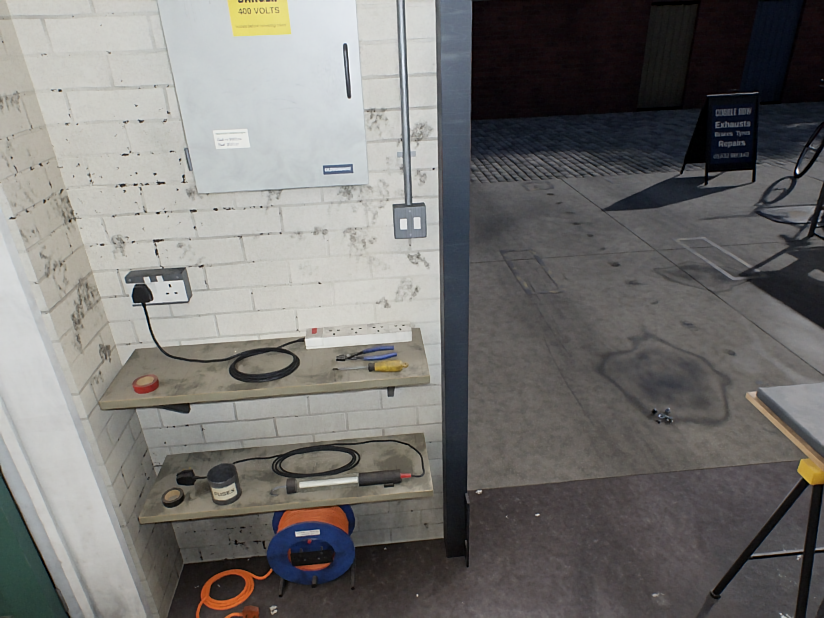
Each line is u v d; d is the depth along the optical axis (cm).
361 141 130.3
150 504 161.6
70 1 124.1
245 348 160.6
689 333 335.0
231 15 116.7
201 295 157.4
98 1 124.6
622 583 189.5
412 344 159.3
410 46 134.1
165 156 140.2
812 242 457.2
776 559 195.9
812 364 301.6
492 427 264.0
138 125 136.5
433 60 135.9
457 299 155.3
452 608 183.5
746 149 614.2
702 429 257.7
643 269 421.1
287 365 151.7
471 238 494.3
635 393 283.9
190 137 126.6
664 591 186.4
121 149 138.5
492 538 207.6
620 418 266.7
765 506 216.8
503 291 395.6
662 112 1083.0
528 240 484.8
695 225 503.6
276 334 164.9
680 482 229.2
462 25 125.2
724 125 607.6
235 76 121.9
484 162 760.1
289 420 178.9
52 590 159.4
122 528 161.2
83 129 135.8
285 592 190.8
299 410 177.5
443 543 206.4
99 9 125.2
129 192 143.3
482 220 537.6
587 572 193.6
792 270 410.0
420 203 150.0
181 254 151.6
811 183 609.4
